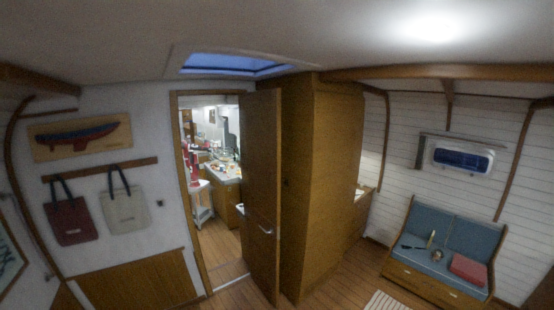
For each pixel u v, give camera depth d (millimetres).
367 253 2076
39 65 322
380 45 463
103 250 921
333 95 1088
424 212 1601
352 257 2048
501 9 150
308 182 1123
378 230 2188
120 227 966
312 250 1304
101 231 910
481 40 259
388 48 476
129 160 993
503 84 534
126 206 988
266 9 312
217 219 3265
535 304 623
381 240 2152
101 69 545
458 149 1302
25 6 126
